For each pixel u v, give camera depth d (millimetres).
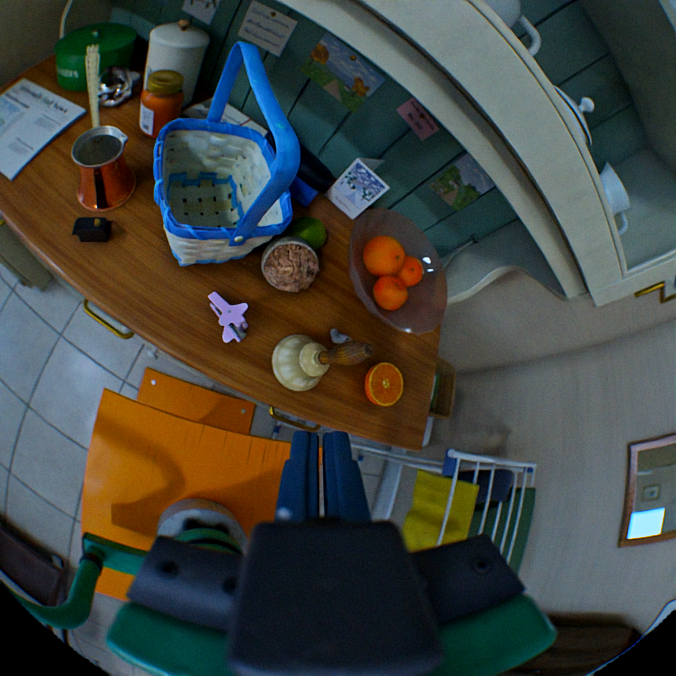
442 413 899
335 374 385
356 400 389
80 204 230
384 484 1237
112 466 225
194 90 373
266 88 182
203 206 346
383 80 351
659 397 448
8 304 487
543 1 162
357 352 241
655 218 213
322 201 497
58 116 205
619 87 199
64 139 219
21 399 430
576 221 202
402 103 377
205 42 278
